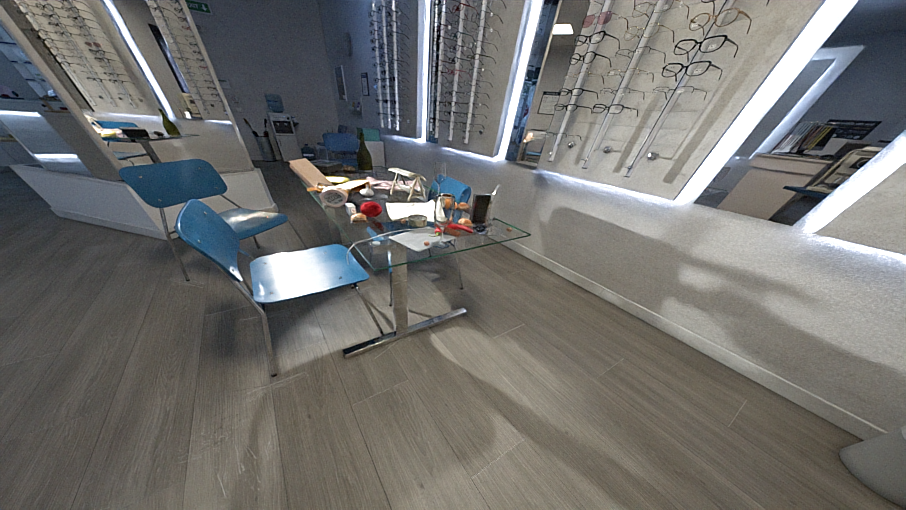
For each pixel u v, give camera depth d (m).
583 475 0.853
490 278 1.849
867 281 0.900
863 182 0.846
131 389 1.000
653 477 0.861
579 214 1.678
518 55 1.623
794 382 1.128
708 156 1.093
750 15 0.863
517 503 0.780
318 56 4.397
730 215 1.119
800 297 1.035
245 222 1.519
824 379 1.054
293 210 2.745
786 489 0.856
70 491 0.738
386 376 1.120
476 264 2.009
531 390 1.108
